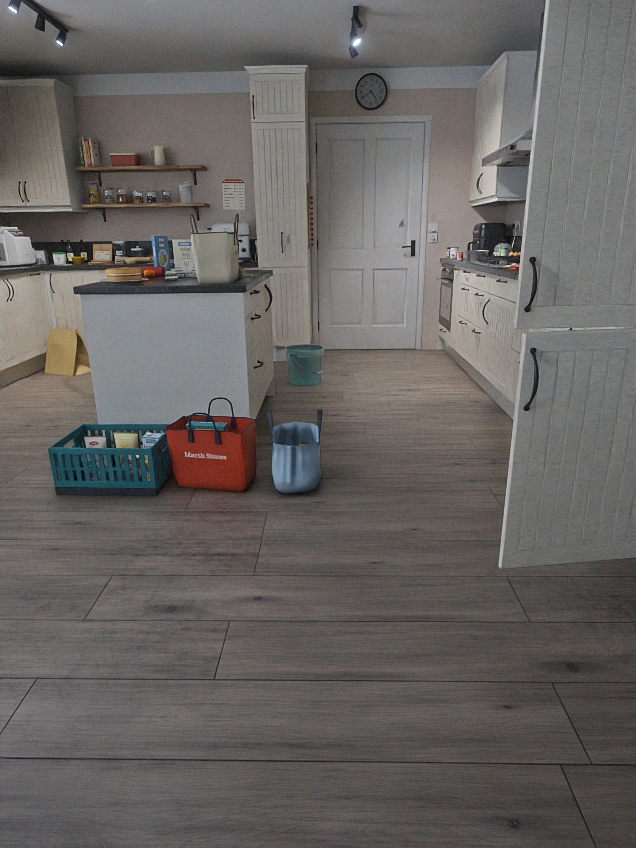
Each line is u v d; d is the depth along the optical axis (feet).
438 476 9.038
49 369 16.432
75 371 16.196
